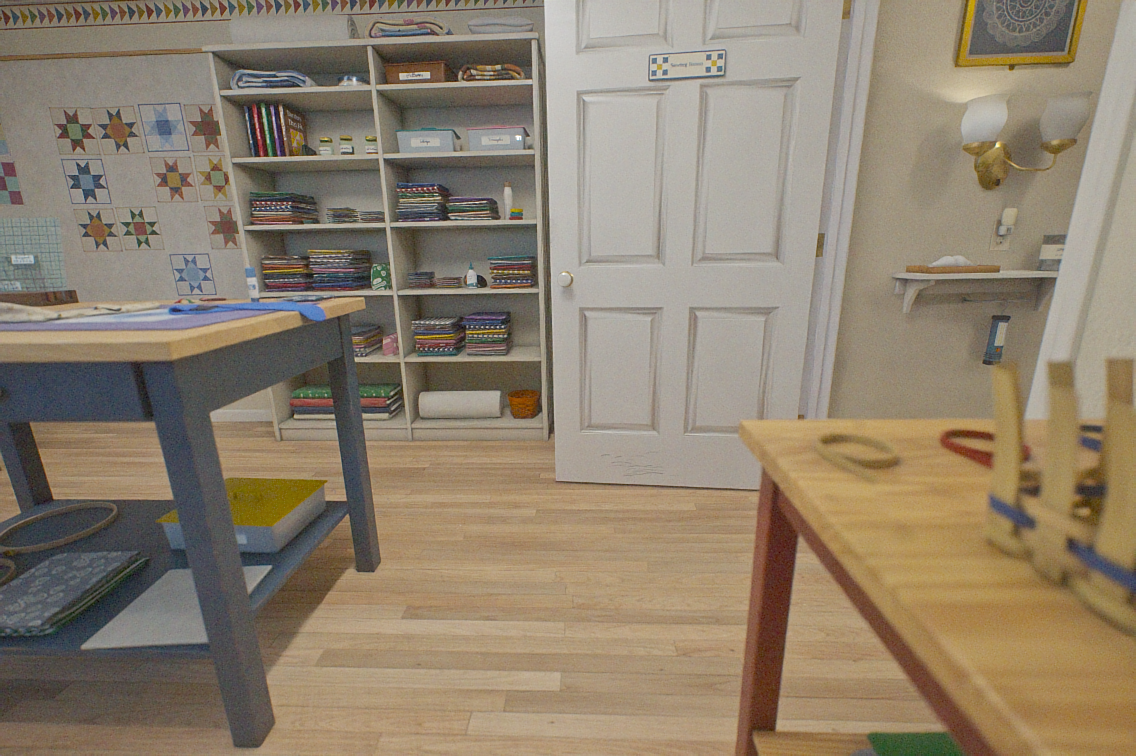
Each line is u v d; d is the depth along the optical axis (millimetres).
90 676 1257
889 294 1994
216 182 2790
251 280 1408
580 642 1337
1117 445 333
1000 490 432
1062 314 906
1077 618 361
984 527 455
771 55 1720
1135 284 795
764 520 768
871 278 1982
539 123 2339
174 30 2625
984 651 334
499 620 1423
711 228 1891
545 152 2699
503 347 2671
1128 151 803
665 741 1064
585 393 2136
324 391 2822
